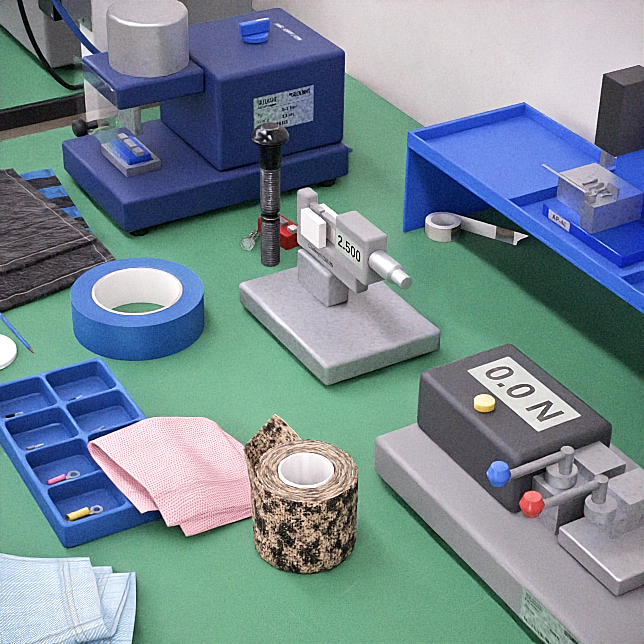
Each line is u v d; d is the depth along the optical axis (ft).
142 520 3.923
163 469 3.939
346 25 6.361
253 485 3.764
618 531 3.604
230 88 5.080
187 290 4.651
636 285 4.315
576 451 3.742
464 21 5.627
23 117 6.011
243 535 3.904
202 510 3.889
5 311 4.759
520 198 4.666
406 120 5.939
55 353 4.572
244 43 5.281
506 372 3.958
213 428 4.180
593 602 3.508
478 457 3.811
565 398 3.868
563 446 3.655
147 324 4.491
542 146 5.031
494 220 5.292
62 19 5.693
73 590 3.665
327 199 5.397
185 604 3.692
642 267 4.320
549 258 5.083
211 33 5.349
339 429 4.283
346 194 5.430
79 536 3.847
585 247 4.488
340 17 6.386
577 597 3.520
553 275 4.993
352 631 3.626
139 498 3.890
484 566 3.693
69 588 3.673
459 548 3.776
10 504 3.991
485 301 4.854
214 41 5.291
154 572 3.784
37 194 5.232
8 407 4.321
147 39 4.964
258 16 5.486
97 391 4.392
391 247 5.126
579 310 4.819
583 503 3.696
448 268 5.019
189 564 3.811
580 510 3.703
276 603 3.700
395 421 4.318
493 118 5.161
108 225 5.217
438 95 5.905
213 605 3.691
